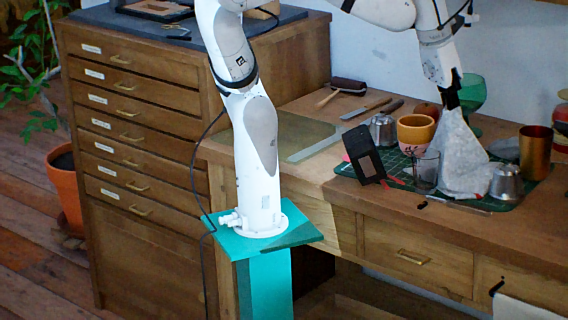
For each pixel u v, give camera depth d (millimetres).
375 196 2232
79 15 2940
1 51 5398
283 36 2770
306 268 3108
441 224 2096
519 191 2160
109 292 3278
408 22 2053
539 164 2222
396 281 3093
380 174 2255
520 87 2561
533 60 2509
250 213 2198
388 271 2276
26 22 5473
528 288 2021
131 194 3001
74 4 5684
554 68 2476
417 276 2220
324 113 2721
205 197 2767
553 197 2186
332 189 2282
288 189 2416
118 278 3202
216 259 2706
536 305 2021
